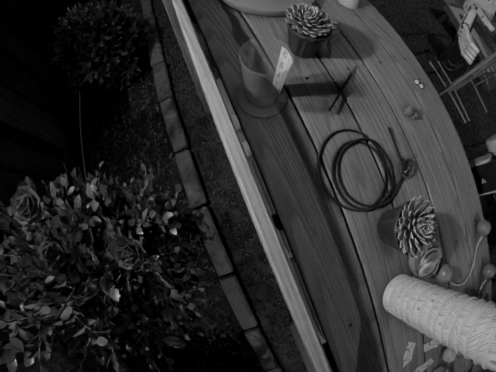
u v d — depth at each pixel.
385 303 0.288
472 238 0.315
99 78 0.951
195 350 0.949
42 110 0.826
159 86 1.155
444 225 0.321
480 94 1.349
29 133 0.691
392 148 0.347
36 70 0.755
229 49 0.378
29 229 0.333
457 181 0.339
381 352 0.274
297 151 0.341
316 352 0.202
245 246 1.076
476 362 0.082
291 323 0.982
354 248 0.316
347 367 0.270
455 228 0.320
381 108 0.362
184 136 1.106
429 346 0.268
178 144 1.090
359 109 0.360
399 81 0.379
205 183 1.132
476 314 0.115
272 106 0.343
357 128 0.352
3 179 0.493
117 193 0.611
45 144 0.825
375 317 0.300
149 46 1.223
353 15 0.415
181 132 1.102
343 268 0.308
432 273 0.277
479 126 1.282
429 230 0.229
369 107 0.361
